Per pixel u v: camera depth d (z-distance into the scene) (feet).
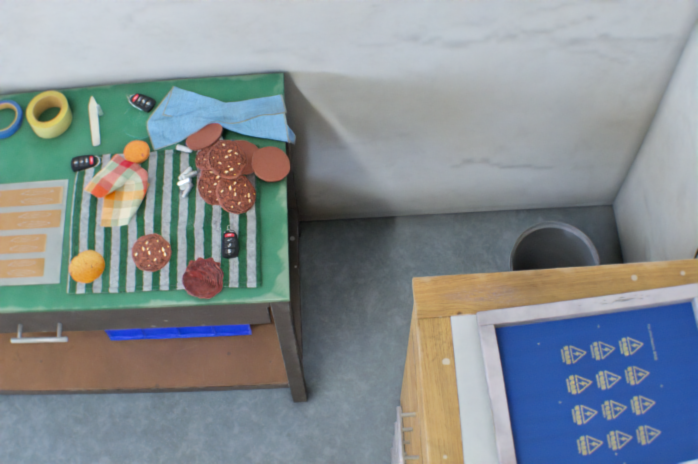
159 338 8.369
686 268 6.253
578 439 5.735
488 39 7.134
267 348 8.393
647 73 7.600
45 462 8.557
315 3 6.660
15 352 8.378
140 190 6.802
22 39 6.744
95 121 7.144
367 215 9.665
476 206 9.617
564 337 6.047
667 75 7.631
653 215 8.410
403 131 8.270
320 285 9.374
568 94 7.855
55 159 7.014
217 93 7.255
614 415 5.798
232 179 6.758
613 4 6.773
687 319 6.081
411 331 7.013
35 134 7.121
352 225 9.667
